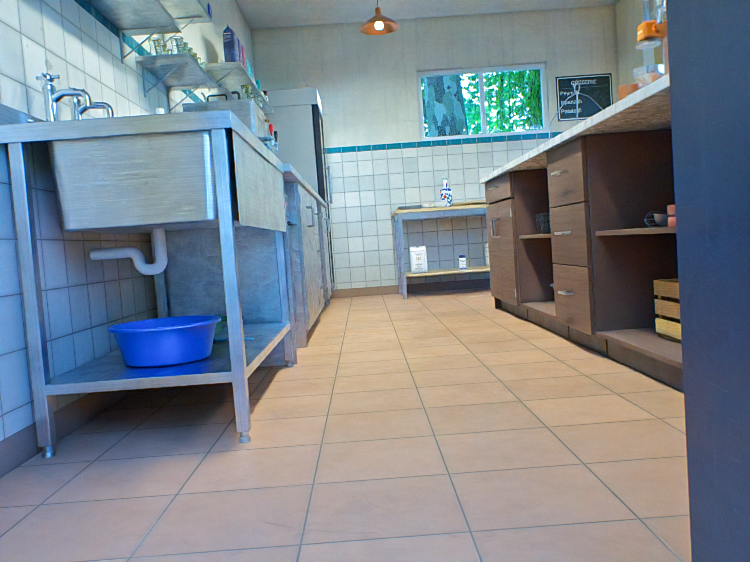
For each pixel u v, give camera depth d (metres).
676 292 2.260
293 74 6.647
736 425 0.663
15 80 1.907
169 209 1.840
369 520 1.269
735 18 0.615
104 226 1.842
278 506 1.370
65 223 1.843
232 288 1.820
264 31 6.619
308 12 6.256
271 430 1.955
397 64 6.658
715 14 0.648
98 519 1.369
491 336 3.471
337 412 2.111
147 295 2.921
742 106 0.614
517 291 3.986
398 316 4.714
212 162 1.836
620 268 2.668
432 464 1.559
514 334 3.484
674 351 2.150
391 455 1.647
